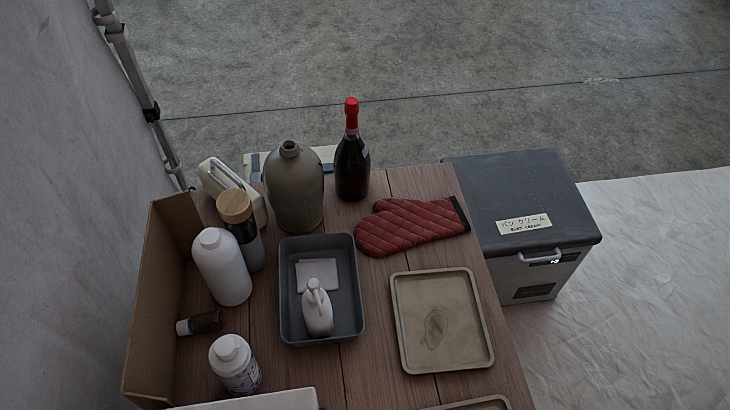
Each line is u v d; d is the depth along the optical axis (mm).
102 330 984
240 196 959
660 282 1912
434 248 1169
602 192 2175
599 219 2087
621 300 1864
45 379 785
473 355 1014
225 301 1043
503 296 1757
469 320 1059
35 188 817
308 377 985
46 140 866
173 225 1021
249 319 1063
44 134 861
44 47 870
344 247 1150
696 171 2259
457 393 972
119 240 1139
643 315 1833
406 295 1091
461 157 1694
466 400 947
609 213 2107
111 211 1110
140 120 1393
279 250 1090
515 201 1587
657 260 1975
